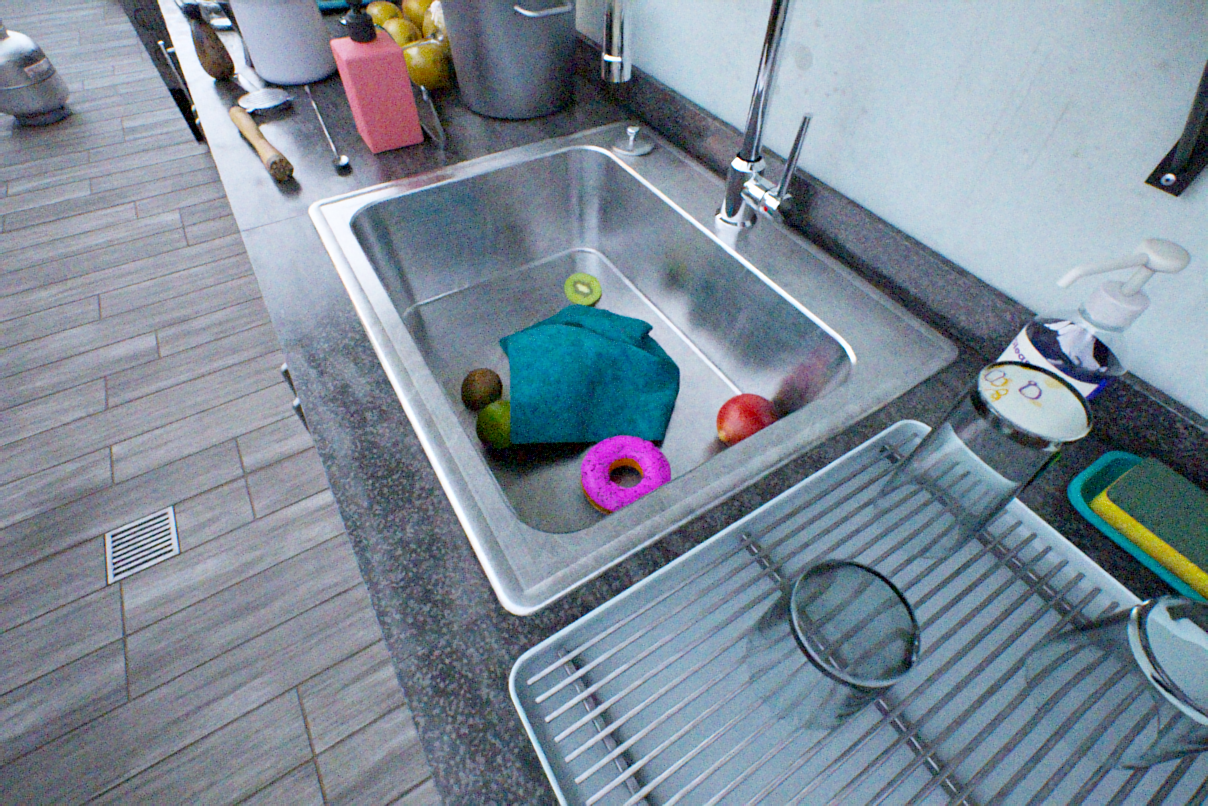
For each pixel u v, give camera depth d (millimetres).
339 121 873
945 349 570
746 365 722
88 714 1136
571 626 370
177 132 2709
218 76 949
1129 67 405
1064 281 368
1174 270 362
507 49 801
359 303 597
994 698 364
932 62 516
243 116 823
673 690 364
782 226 702
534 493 651
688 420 723
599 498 614
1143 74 401
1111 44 409
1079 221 469
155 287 1979
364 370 542
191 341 1812
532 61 821
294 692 1168
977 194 529
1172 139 401
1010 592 409
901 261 603
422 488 460
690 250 736
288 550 1365
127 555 1351
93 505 1433
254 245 666
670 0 768
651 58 850
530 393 653
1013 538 437
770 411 655
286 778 1073
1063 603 393
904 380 540
